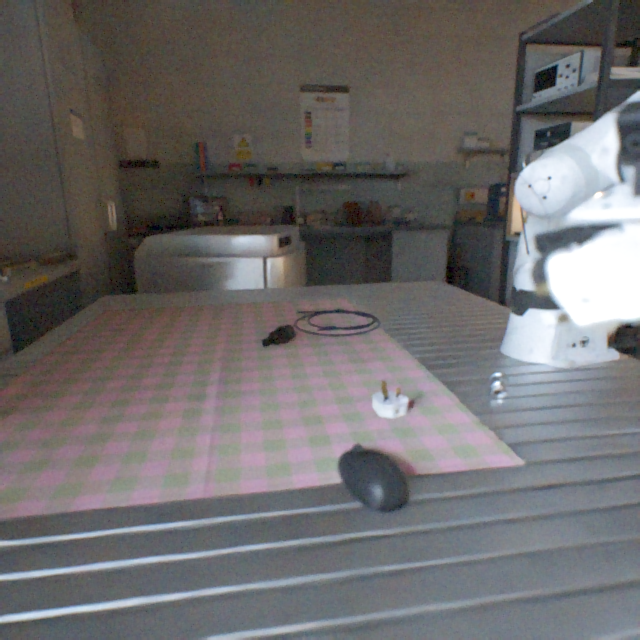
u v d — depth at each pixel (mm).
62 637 350
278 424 677
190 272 1940
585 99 2067
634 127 316
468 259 4140
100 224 2110
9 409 745
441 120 4084
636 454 582
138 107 3655
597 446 602
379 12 3789
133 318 1326
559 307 885
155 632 353
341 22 3759
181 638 348
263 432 655
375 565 413
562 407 725
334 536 450
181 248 1933
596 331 287
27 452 614
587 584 389
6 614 371
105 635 351
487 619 358
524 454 587
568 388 786
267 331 1166
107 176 2280
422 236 3557
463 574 402
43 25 1587
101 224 2126
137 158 3741
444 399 750
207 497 520
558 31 2131
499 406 723
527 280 903
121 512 491
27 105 1633
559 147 814
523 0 3960
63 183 1713
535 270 321
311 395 776
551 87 2153
